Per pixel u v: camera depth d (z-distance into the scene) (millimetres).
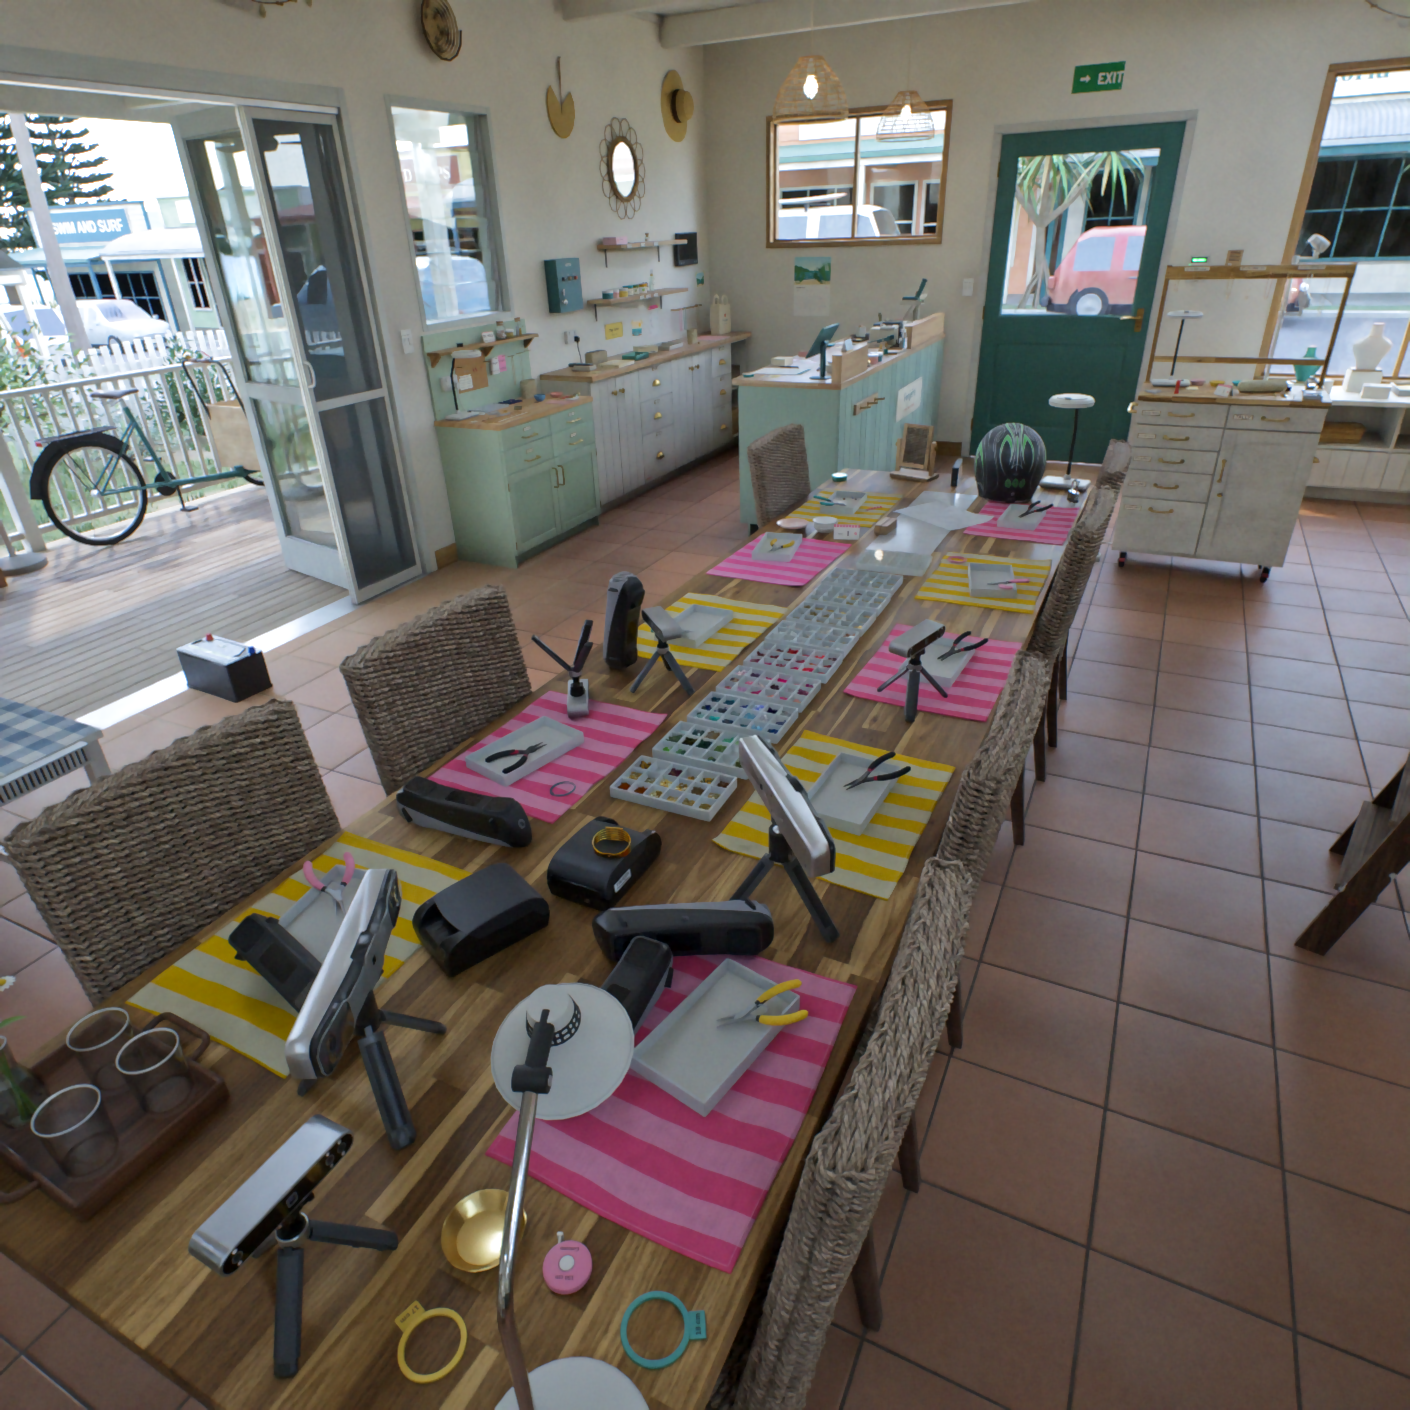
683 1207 994
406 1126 1075
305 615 4628
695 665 2207
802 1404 1163
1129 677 3694
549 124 5340
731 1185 1014
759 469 3208
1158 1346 1528
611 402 5796
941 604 2499
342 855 1580
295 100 3866
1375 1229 1687
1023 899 2529
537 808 1687
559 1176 1031
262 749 1540
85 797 1321
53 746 1964
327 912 1444
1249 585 4528
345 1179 1039
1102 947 2355
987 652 2215
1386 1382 1469
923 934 1014
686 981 1290
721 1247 953
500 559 5174
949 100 6137
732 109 6785
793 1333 898
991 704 1979
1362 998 2174
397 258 4516
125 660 4215
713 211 7174
